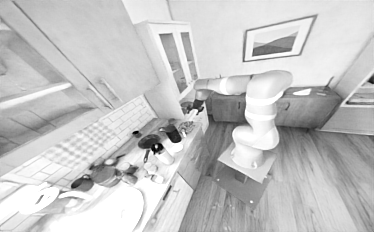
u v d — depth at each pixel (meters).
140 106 1.260
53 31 0.427
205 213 1.188
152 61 0.914
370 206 1.014
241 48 1.536
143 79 0.819
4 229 0.588
